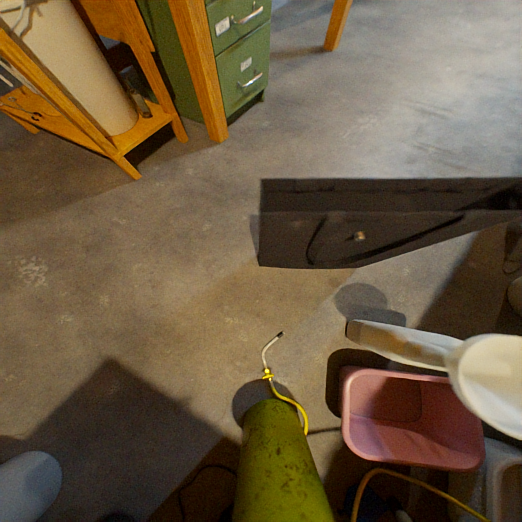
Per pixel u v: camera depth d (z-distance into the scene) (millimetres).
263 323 585
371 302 598
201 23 473
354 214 236
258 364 551
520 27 1023
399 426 482
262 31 626
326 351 558
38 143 835
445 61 949
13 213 727
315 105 872
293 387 532
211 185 748
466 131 806
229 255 656
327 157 778
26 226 708
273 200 296
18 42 411
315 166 766
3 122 880
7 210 731
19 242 688
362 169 756
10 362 566
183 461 486
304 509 250
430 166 754
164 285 628
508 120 820
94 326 593
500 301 591
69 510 462
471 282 611
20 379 552
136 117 672
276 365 549
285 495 265
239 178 755
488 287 605
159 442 500
